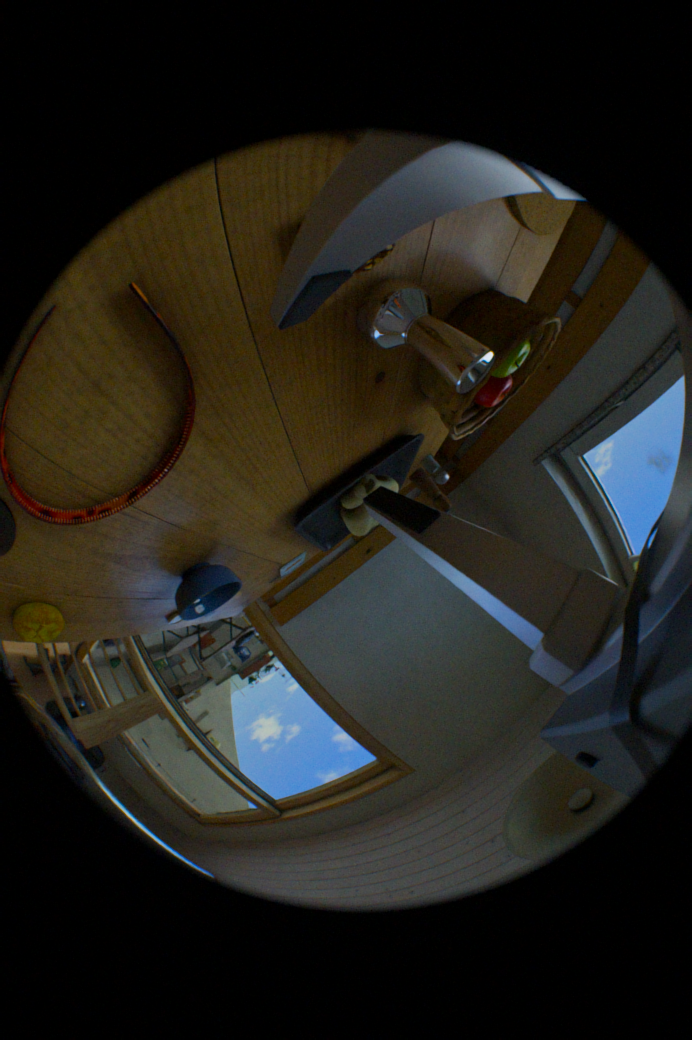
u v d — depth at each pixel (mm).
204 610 284
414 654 1156
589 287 218
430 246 87
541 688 1092
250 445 175
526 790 209
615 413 485
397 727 1034
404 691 1098
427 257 97
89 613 131
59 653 619
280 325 55
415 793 871
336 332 132
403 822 652
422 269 108
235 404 132
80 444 59
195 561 250
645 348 187
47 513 51
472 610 1228
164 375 79
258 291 75
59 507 62
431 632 1190
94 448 69
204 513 198
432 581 1261
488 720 1042
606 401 428
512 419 839
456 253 98
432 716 1056
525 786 221
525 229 65
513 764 707
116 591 157
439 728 1033
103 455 77
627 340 233
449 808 633
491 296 151
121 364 54
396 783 903
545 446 800
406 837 501
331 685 1091
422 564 1282
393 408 283
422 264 103
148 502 132
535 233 67
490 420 970
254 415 152
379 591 1235
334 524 572
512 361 176
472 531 63
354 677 1110
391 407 278
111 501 100
